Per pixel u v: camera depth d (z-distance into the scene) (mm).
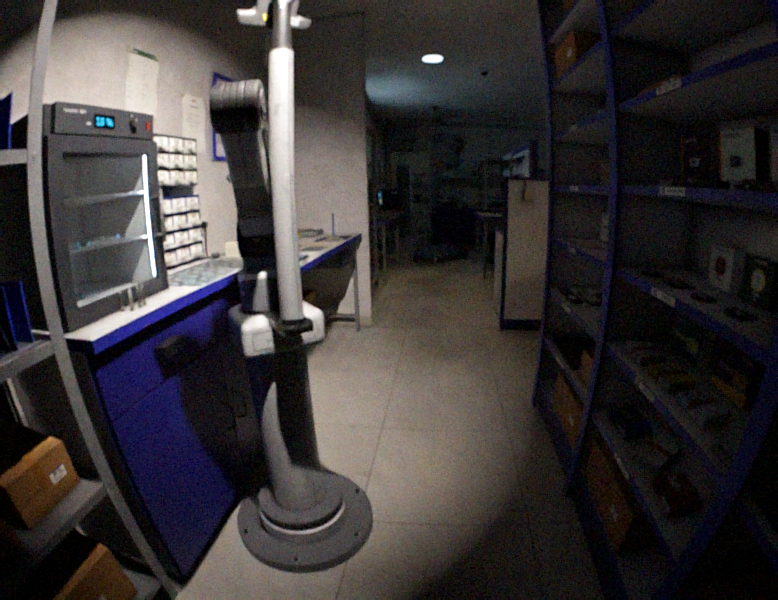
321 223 3019
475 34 2894
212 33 1625
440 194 8282
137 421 784
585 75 1206
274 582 955
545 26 1405
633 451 880
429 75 4263
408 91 5057
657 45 776
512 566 992
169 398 920
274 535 1089
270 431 1021
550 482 1357
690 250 963
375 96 5323
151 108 1310
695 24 573
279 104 708
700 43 661
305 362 1035
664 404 714
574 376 1387
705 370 835
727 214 757
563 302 1521
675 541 575
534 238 2829
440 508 1284
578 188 1291
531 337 2876
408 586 957
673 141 882
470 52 3381
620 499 861
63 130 584
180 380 975
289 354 973
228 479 1196
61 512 556
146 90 1252
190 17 1405
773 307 558
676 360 917
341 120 2766
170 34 1302
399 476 1471
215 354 1167
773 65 299
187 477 964
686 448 863
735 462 420
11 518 482
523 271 2913
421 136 7995
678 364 891
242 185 770
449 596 910
